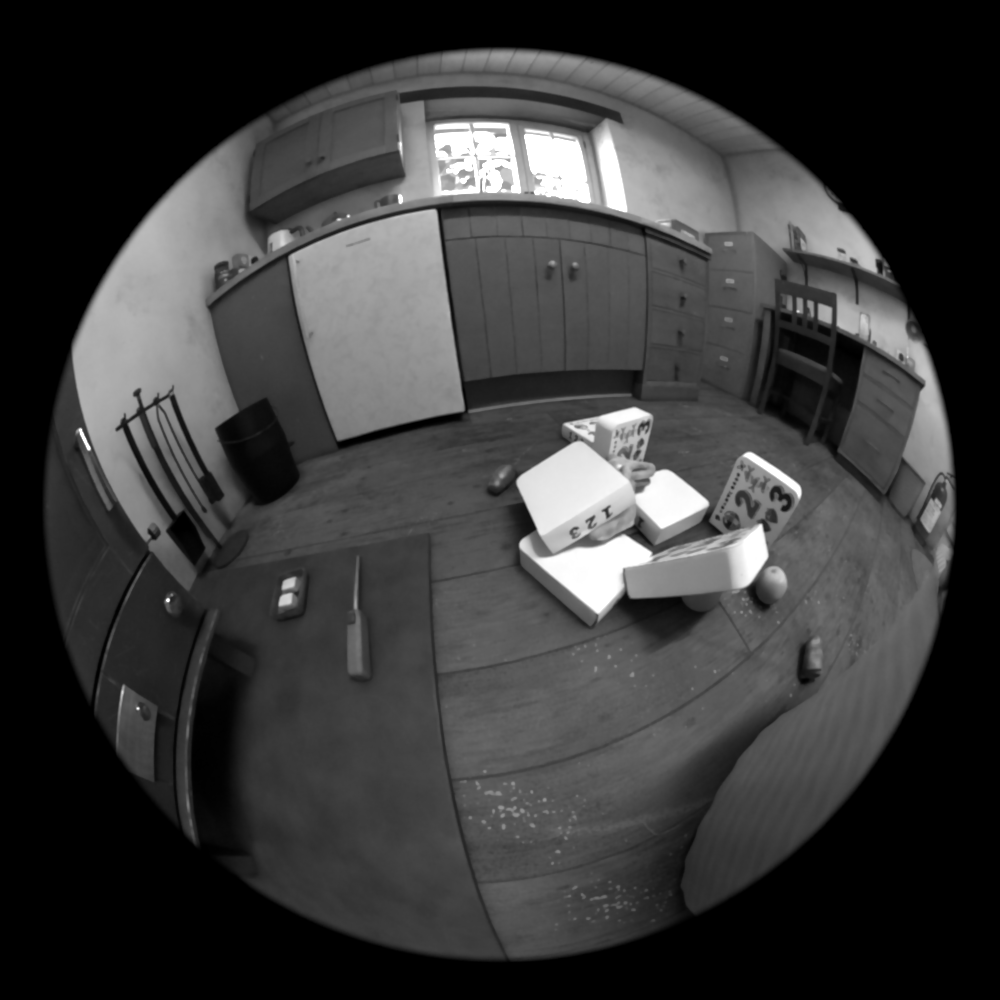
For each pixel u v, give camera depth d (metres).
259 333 0.555
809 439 0.688
